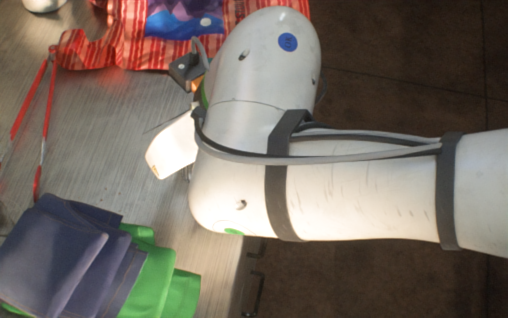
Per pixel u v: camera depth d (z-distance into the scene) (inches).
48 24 49.78
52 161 42.53
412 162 23.81
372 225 24.63
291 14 28.47
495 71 99.20
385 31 102.74
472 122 93.02
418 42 101.76
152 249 38.73
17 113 44.66
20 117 43.52
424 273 79.00
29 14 50.37
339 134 24.51
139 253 37.71
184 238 39.83
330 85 95.56
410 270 79.17
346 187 24.42
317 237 26.01
